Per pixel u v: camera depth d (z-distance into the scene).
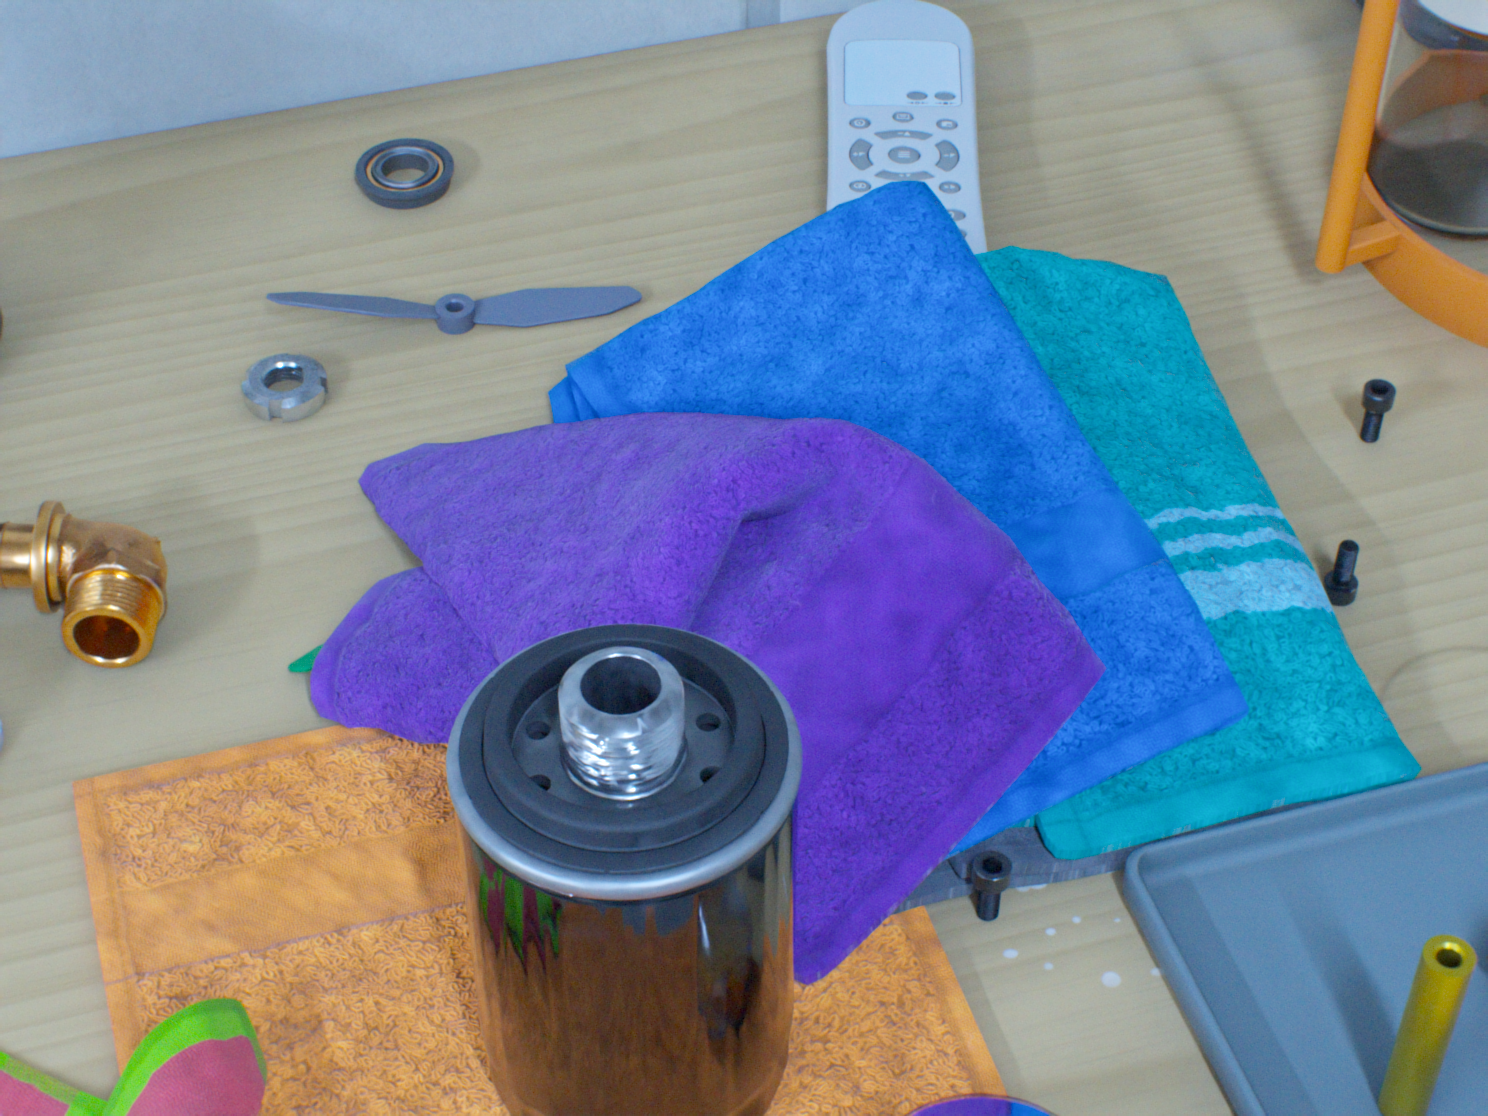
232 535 0.788
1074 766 0.686
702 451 0.702
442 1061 0.647
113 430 0.823
